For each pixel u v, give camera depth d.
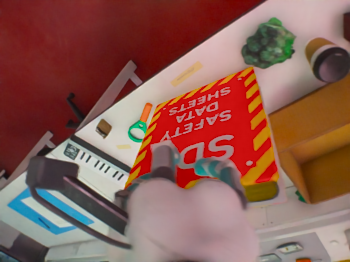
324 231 0.864
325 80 0.367
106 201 0.130
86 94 1.758
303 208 0.686
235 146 0.330
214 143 0.360
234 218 0.125
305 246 0.966
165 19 1.287
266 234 0.779
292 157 0.589
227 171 0.188
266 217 0.752
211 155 0.343
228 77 0.502
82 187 0.127
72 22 1.388
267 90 0.515
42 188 0.115
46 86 1.775
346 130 0.535
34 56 1.604
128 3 1.260
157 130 0.493
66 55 1.556
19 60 1.649
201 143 0.378
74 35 1.446
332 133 0.550
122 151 0.748
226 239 0.115
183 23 1.285
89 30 1.407
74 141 0.720
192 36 1.326
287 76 0.483
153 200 0.128
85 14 1.341
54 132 2.132
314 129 0.411
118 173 0.786
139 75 1.566
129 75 1.391
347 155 0.548
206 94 0.497
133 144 0.716
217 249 0.109
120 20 1.334
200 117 0.440
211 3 1.186
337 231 0.850
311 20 0.399
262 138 0.313
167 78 0.543
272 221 0.727
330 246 0.940
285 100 0.522
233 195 0.137
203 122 0.421
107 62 1.541
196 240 0.110
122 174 0.782
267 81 0.500
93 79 1.654
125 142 0.717
